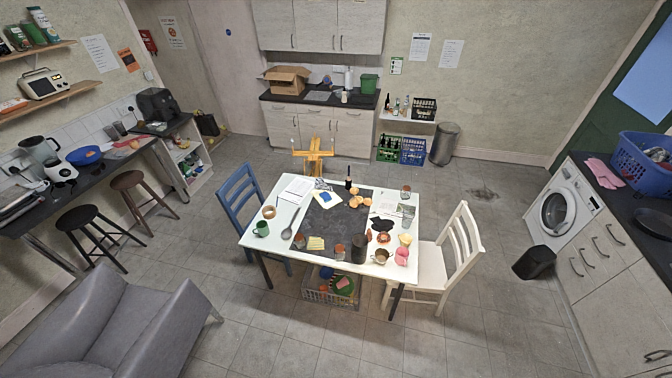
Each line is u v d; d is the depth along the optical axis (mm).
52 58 1963
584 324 1751
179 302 1475
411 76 3115
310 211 1903
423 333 1923
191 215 2913
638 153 1709
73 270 1984
